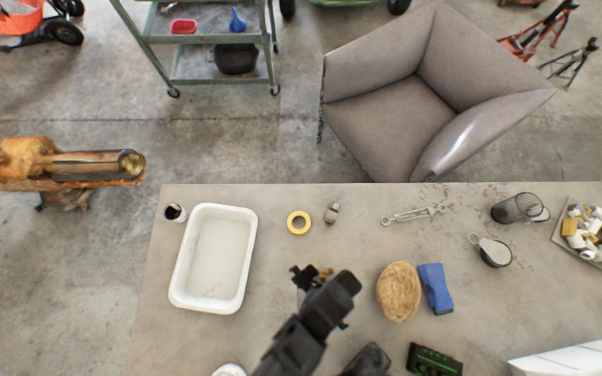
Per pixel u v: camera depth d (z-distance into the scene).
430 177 0.921
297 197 0.739
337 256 0.680
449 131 1.024
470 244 0.689
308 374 0.365
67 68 2.015
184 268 0.642
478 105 1.078
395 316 0.554
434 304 0.626
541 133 1.781
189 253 0.658
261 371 0.330
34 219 1.581
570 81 1.873
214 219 0.715
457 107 1.250
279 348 0.353
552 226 0.705
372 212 0.722
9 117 1.852
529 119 1.823
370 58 1.148
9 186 1.414
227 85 1.945
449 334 0.613
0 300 1.418
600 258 0.644
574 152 1.727
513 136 1.774
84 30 2.163
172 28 1.470
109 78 1.978
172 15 1.548
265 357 0.383
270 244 0.692
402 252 0.683
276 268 0.670
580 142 1.754
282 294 0.648
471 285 0.652
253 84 1.947
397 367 0.590
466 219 0.713
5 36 2.138
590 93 1.899
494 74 1.096
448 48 1.182
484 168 1.689
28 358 1.320
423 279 0.648
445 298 0.599
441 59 1.210
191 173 1.687
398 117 1.237
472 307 0.634
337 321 0.419
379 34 1.135
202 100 1.897
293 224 0.712
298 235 0.701
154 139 1.781
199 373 0.587
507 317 0.625
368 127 1.250
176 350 0.604
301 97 1.900
